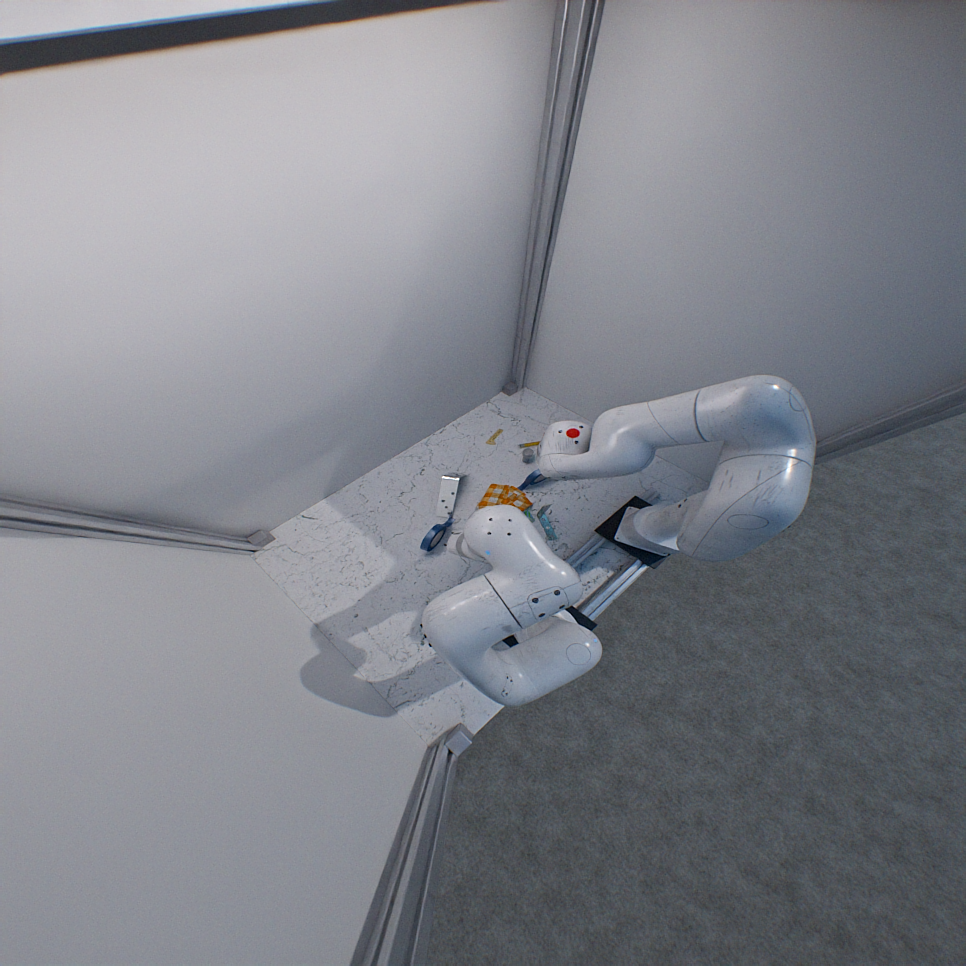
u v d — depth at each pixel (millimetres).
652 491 788
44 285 272
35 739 237
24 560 354
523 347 813
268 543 772
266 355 440
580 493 822
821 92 302
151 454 447
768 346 497
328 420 615
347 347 512
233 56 243
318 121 298
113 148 242
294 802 327
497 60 345
